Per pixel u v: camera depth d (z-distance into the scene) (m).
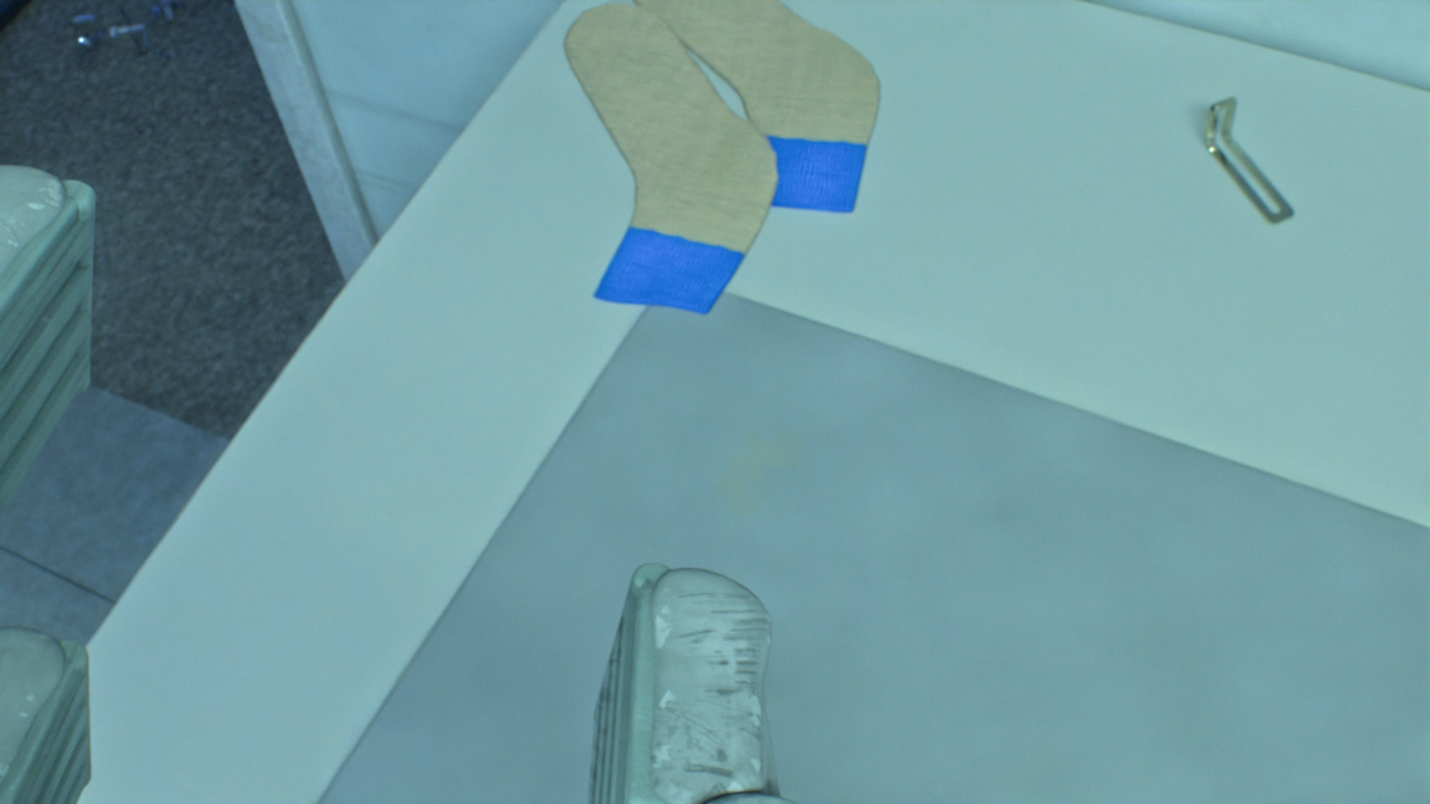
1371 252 0.733
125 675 0.663
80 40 2.372
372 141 1.268
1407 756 0.580
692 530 0.675
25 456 0.127
